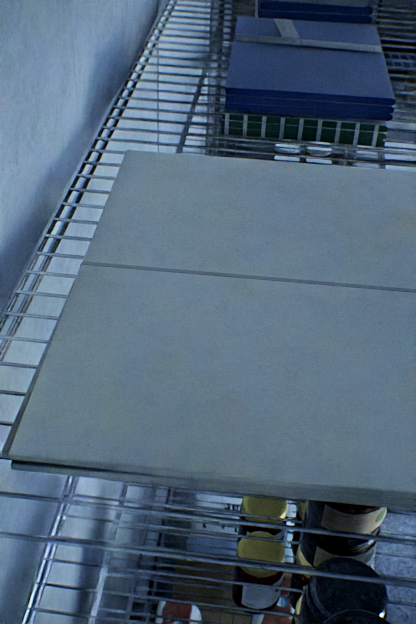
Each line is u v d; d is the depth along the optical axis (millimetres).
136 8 1098
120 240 648
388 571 2166
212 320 570
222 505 1977
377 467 467
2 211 638
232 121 851
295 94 829
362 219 689
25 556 811
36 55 684
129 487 1489
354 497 461
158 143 841
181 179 733
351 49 928
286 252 643
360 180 745
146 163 756
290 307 586
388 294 603
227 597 1630
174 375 523
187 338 553
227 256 636
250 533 1092
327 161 1995
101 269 615
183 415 494
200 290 598
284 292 600
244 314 577
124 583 1551
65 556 999
